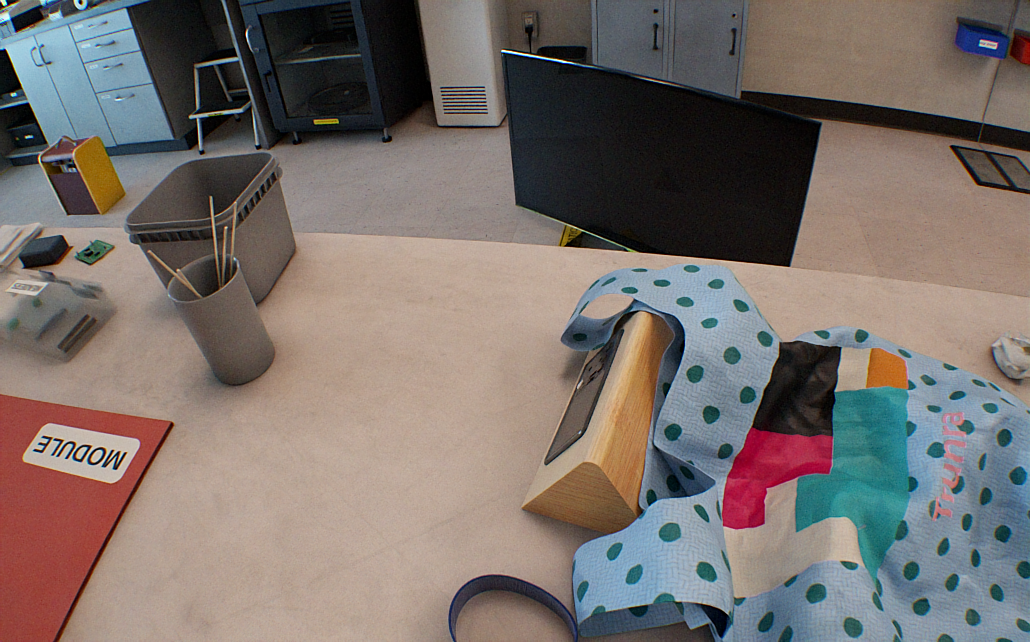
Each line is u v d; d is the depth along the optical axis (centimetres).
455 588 34.5
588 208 187.7
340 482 40.9
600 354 42.7
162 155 303.6
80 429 45.9
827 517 30.2
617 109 157.9
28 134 329.3
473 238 205.9
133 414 47.4
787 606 28.5
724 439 36.7
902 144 237.4
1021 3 189.2
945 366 36.7
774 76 252.9
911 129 247.0
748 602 31.2
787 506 33.4
